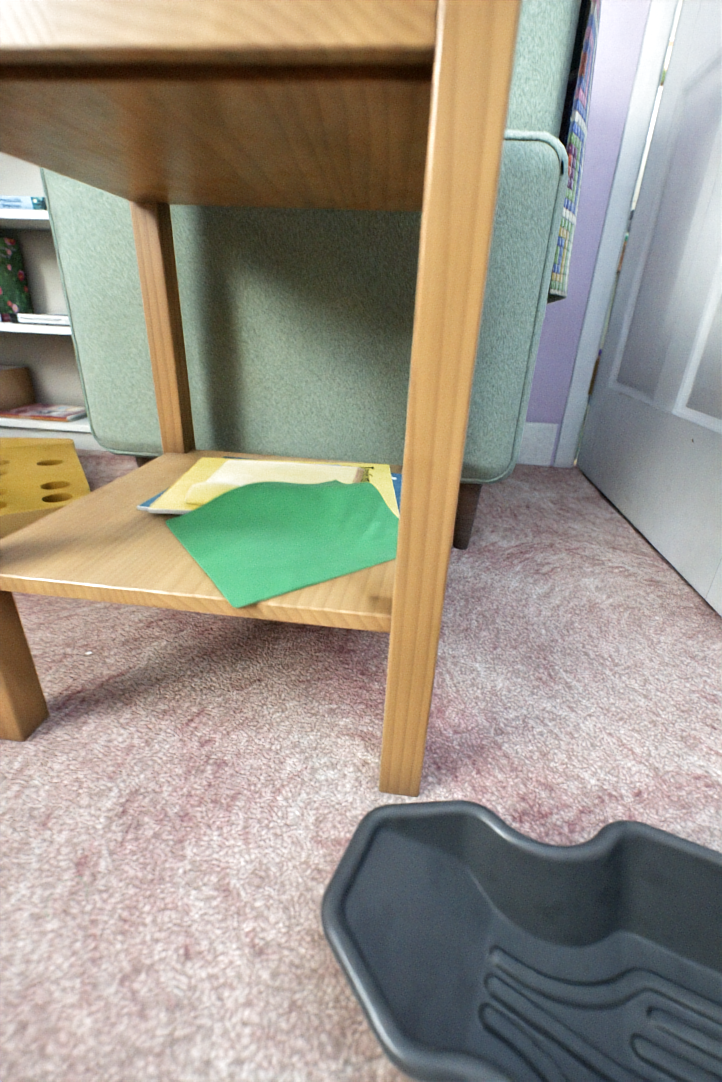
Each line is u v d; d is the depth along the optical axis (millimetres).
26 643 444
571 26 608
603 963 313
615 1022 288
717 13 846
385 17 220
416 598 336
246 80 259
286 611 364
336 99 274
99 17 232
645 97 1043
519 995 283
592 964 311
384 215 629
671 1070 269
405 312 673
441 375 274
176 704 504
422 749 394
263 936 322
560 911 309
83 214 672
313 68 254
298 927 328
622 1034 284
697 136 883
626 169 1096
